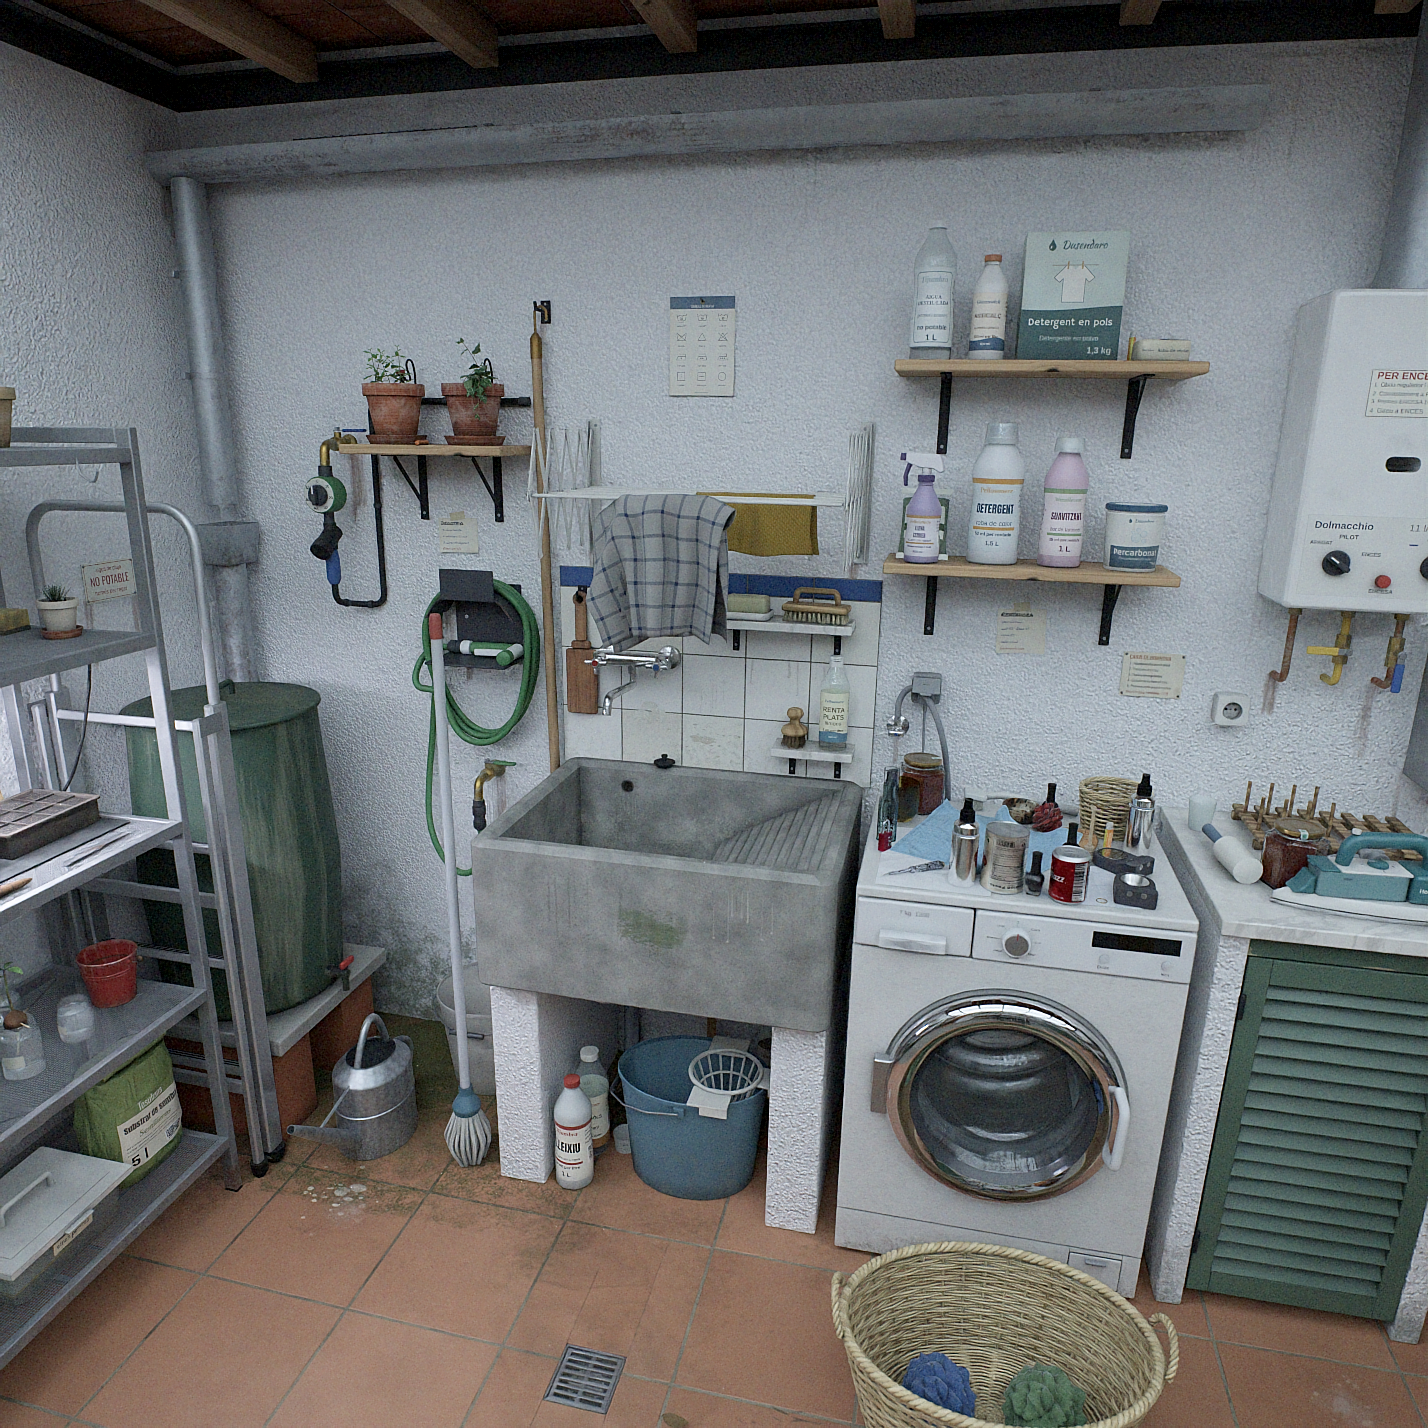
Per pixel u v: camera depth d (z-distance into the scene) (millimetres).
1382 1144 1796
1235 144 1895
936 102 1871
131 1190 2015
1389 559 1843
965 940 1832
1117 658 2196
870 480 2211
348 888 2840
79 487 2177
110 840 1866
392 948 2860
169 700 1917
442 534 2483
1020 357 1967
